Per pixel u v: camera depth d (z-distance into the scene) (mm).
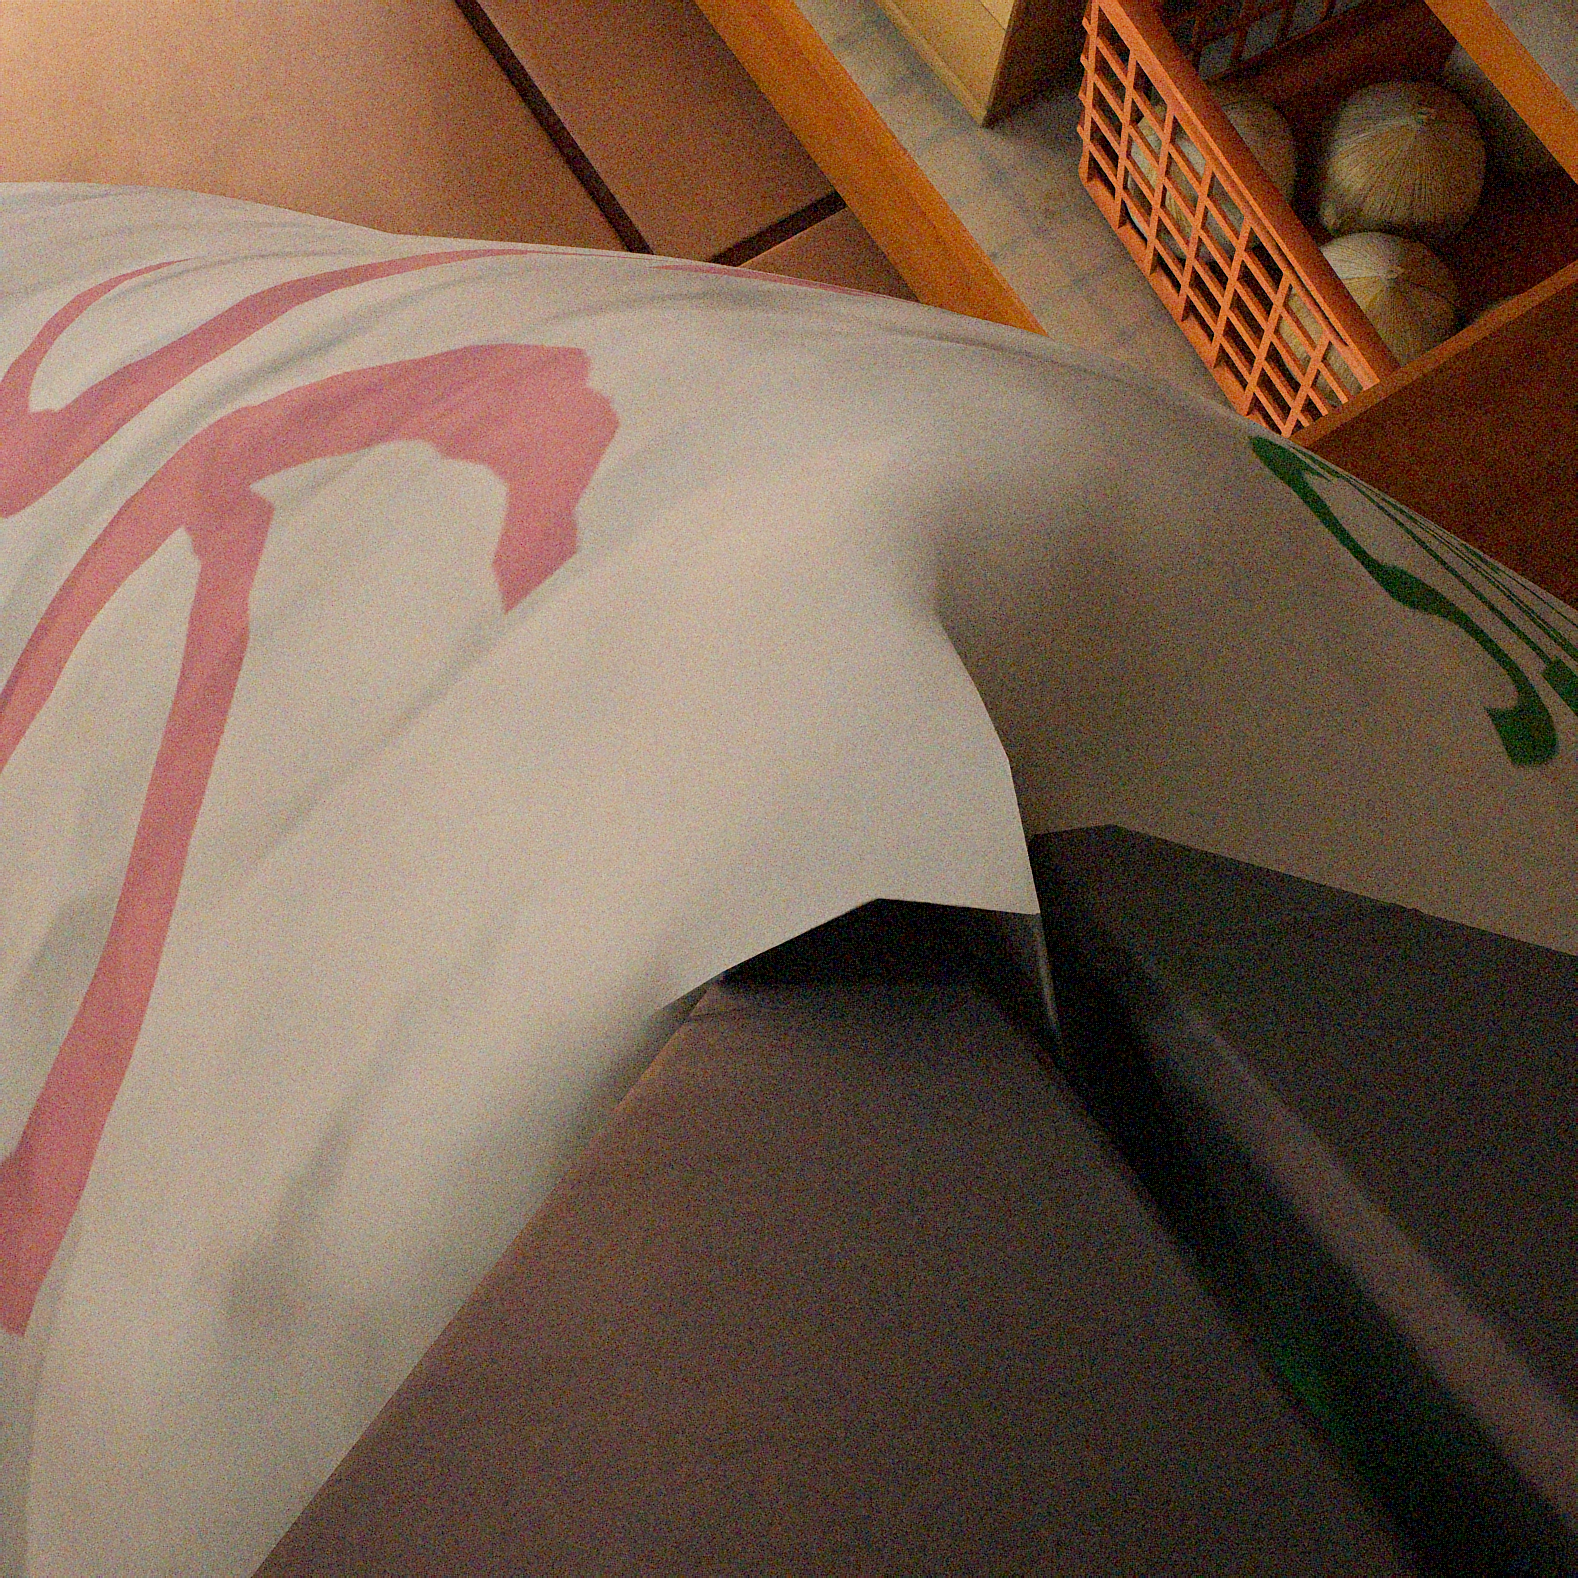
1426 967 89
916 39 1286
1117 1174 76
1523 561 370
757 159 1387
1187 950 92
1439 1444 68
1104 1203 75
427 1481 65
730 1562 60
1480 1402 65
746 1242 75
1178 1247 73
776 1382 67
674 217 1373
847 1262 73
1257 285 1267
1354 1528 59
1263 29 1311
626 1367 69
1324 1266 74
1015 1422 64
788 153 1389
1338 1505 60
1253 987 89
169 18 1386
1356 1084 81
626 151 1383
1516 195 1291
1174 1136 91
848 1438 64
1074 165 1283
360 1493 64
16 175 1354
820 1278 72
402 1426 67
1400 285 1193
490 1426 67
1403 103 1223
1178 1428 63
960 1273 72
